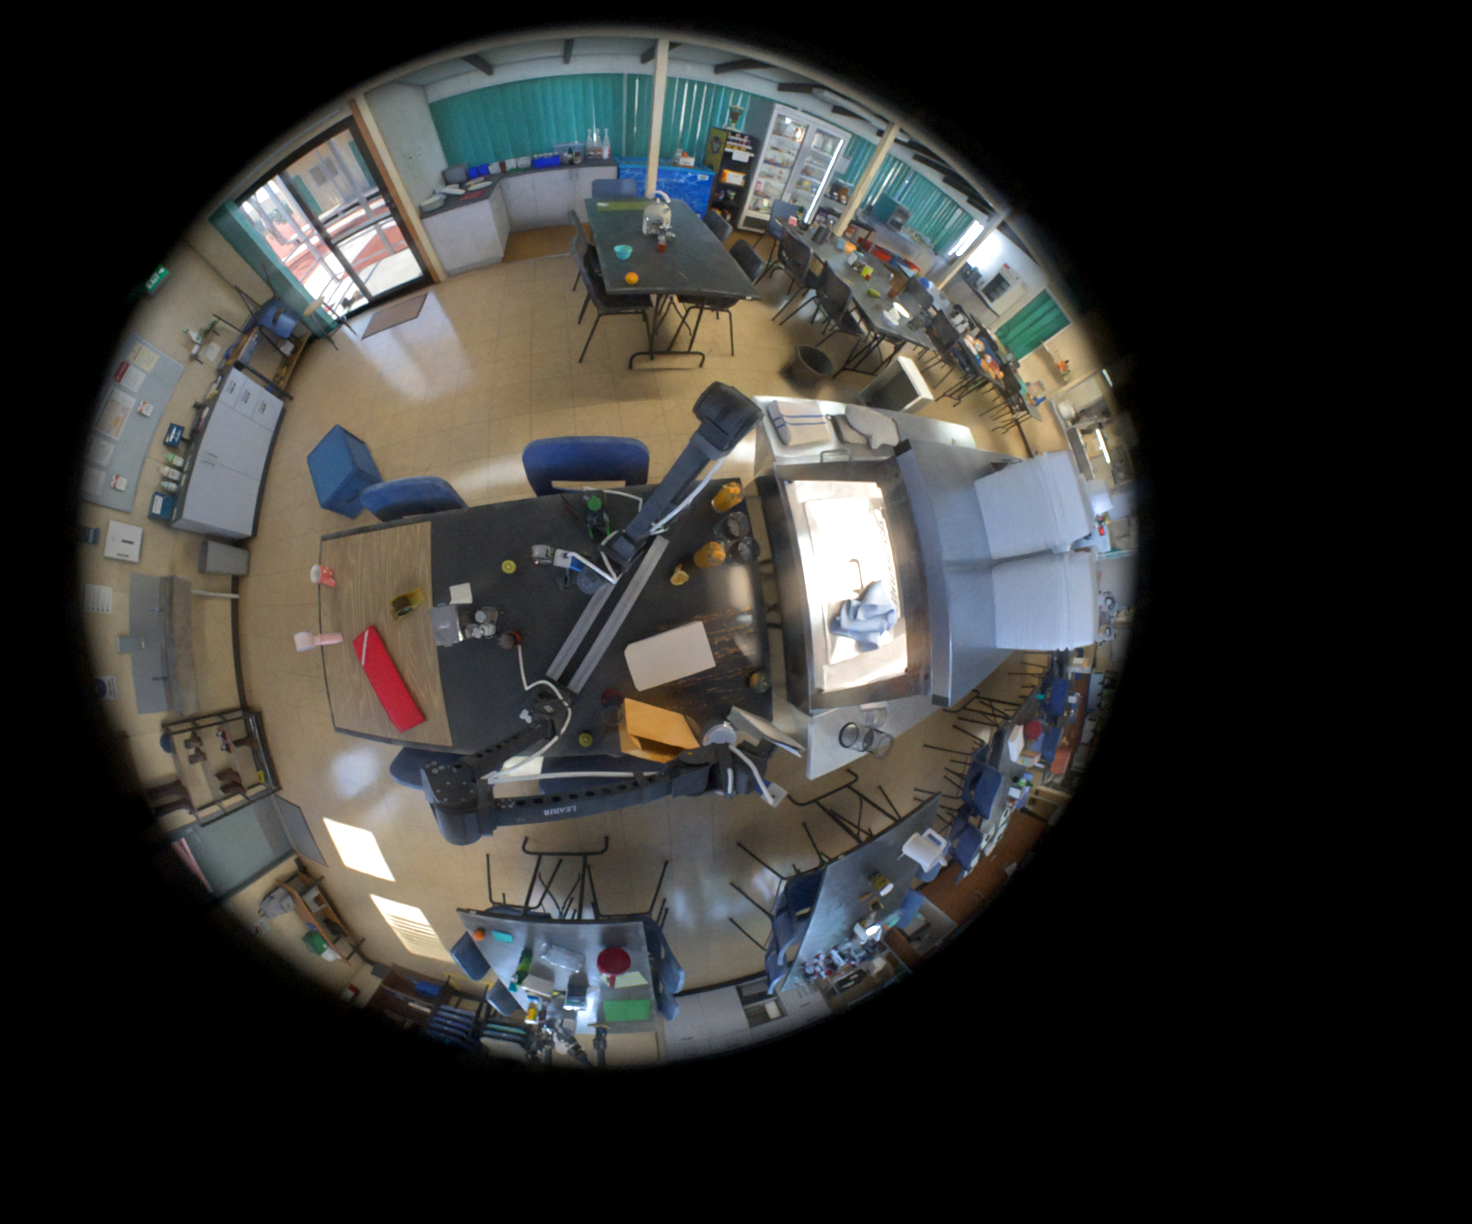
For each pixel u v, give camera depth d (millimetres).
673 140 1503
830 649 710
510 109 961
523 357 1971
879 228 2003
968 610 284
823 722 692
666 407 1868
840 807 1318
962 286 1815
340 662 869
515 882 1255
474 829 266
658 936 715
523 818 306
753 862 1265
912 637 365
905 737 1392
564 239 2365
